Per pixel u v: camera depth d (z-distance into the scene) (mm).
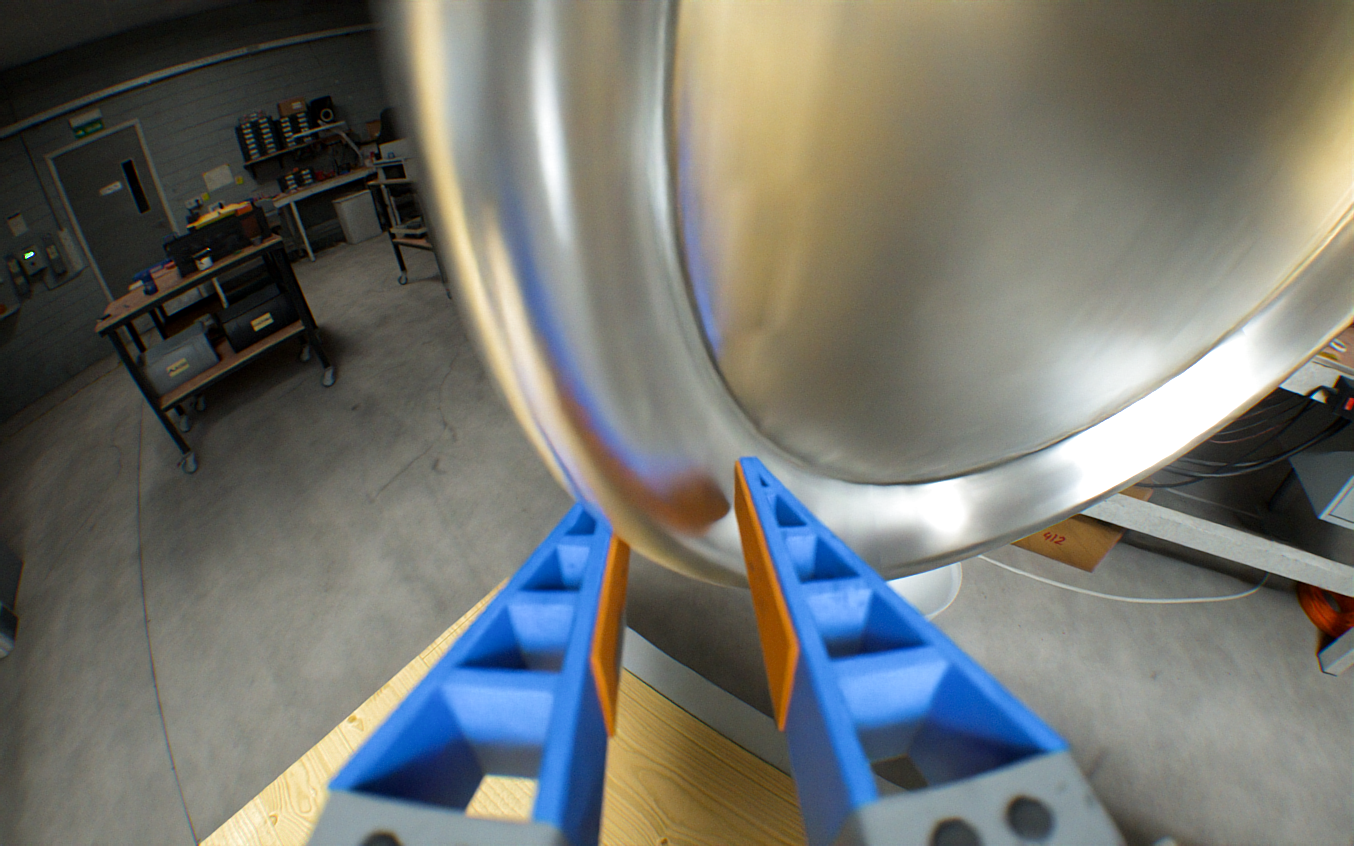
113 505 1460
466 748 51
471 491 1527
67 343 2794
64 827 459
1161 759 642
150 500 1495
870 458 169
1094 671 854
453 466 1632
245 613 1103
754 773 275
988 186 79
